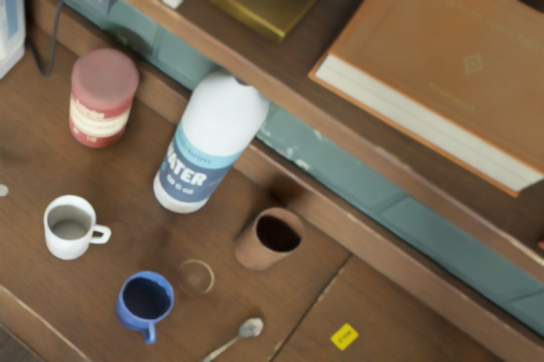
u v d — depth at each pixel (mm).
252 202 830
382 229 743
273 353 762
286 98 427
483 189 395
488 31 399
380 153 405
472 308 724
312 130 703
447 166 400
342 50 393
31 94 882
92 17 838
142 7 459
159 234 813
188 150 664
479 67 390
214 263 800
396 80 386
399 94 385
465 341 770
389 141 406
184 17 437
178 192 760
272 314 778
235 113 582
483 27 400
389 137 407
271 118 738
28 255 801
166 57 788
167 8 441
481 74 388
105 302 781
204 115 597
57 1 850
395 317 779
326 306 783
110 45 827
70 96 881
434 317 780
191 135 639
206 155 649
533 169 367
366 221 746
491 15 404
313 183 762
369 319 778
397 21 401
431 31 399
